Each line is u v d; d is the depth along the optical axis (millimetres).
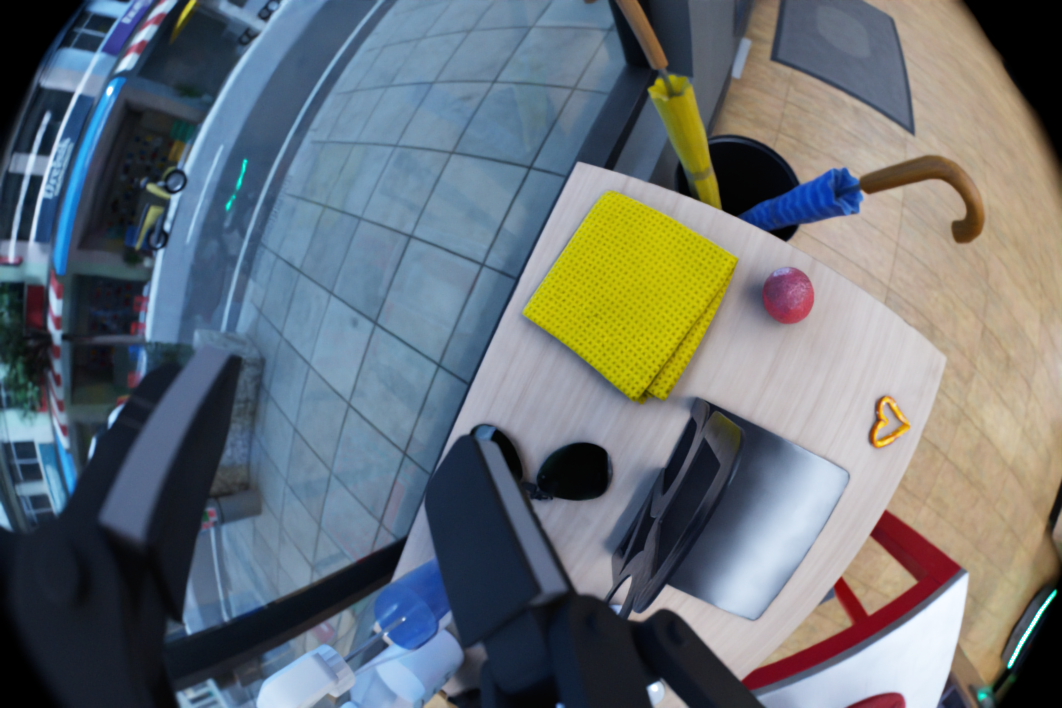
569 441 263
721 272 204
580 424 260
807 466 189
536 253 273
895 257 626
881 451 164
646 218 226
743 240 209
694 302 215
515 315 281
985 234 380
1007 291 340
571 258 248
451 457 71
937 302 554
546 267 270
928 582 159
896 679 128
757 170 512
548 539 60
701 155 440
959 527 458
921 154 497
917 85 401
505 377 285
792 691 196
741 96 799
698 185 505
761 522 201
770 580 194
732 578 207
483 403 293
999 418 388
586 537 257
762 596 196
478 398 295
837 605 677
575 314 249
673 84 356
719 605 209
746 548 205
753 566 201
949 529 485
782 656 737
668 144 542
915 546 221
